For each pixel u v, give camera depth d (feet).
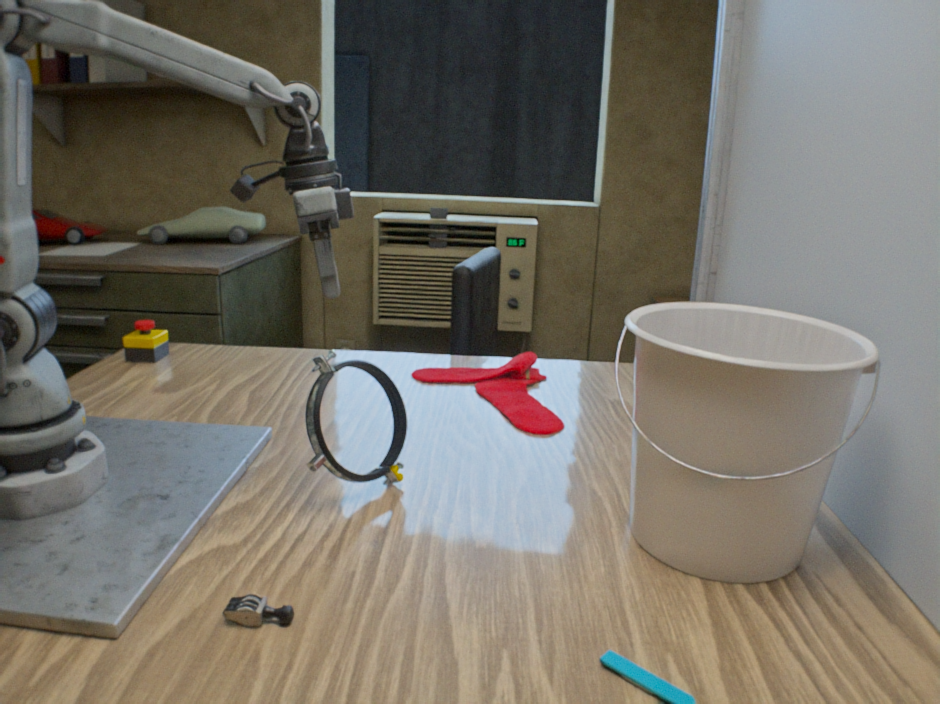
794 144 3.388
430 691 1.814
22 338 2.355
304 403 3.893
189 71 2.304
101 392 3.903
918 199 2.315
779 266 3.558
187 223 6.932
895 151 2.463
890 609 2.185
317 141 2.533
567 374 4.620
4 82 2.108
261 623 2.048
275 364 4.570
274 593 2.198
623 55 7.273
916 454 2.279
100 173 7.892
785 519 2.248
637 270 7.954
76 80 6.713
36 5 2.080
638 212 7.760
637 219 7.784
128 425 3.314
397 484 2.991
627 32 7.200
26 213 2.414
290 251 7.671
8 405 2.368
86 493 2.573
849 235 2.820
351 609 2.143
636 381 2.489
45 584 2.047
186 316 5.817
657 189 7.675
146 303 5.799
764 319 2.779
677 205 7.715
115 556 2.233
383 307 7.635
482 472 3.141
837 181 2.931
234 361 4.595
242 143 7.729
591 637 2.056
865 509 2.593
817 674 1.890
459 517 2.739
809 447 2.152
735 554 2.293
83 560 2.193
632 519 2.632
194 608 2.093
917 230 2.321
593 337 8.212
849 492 2.728
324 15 7.392
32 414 2.421
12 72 2.148
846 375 2.098
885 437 2.486
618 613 2.173
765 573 2.327
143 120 7.691
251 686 1.789
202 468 2.912
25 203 2.395
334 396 4.025
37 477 2.431
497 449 3.395
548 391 4.269
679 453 2.286
